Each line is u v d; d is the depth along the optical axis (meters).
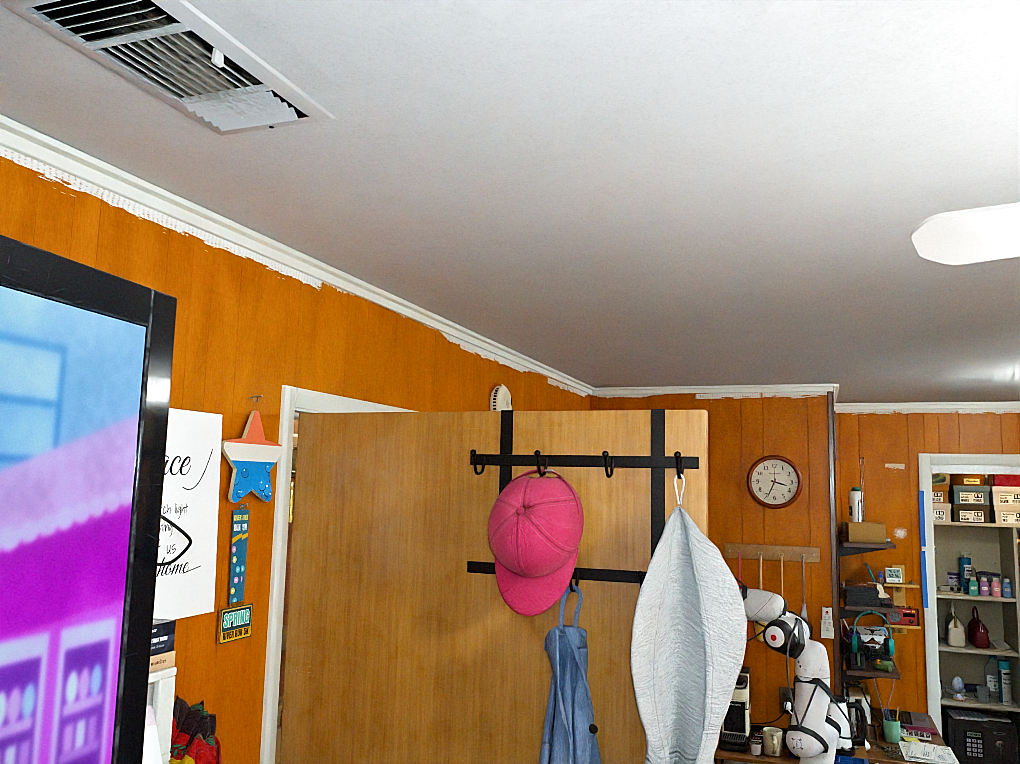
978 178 1.286
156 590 1.361
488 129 1.149
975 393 4.051
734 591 1.412
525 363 3.225
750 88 1.013
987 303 2.129
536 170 1.295
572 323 2.522
